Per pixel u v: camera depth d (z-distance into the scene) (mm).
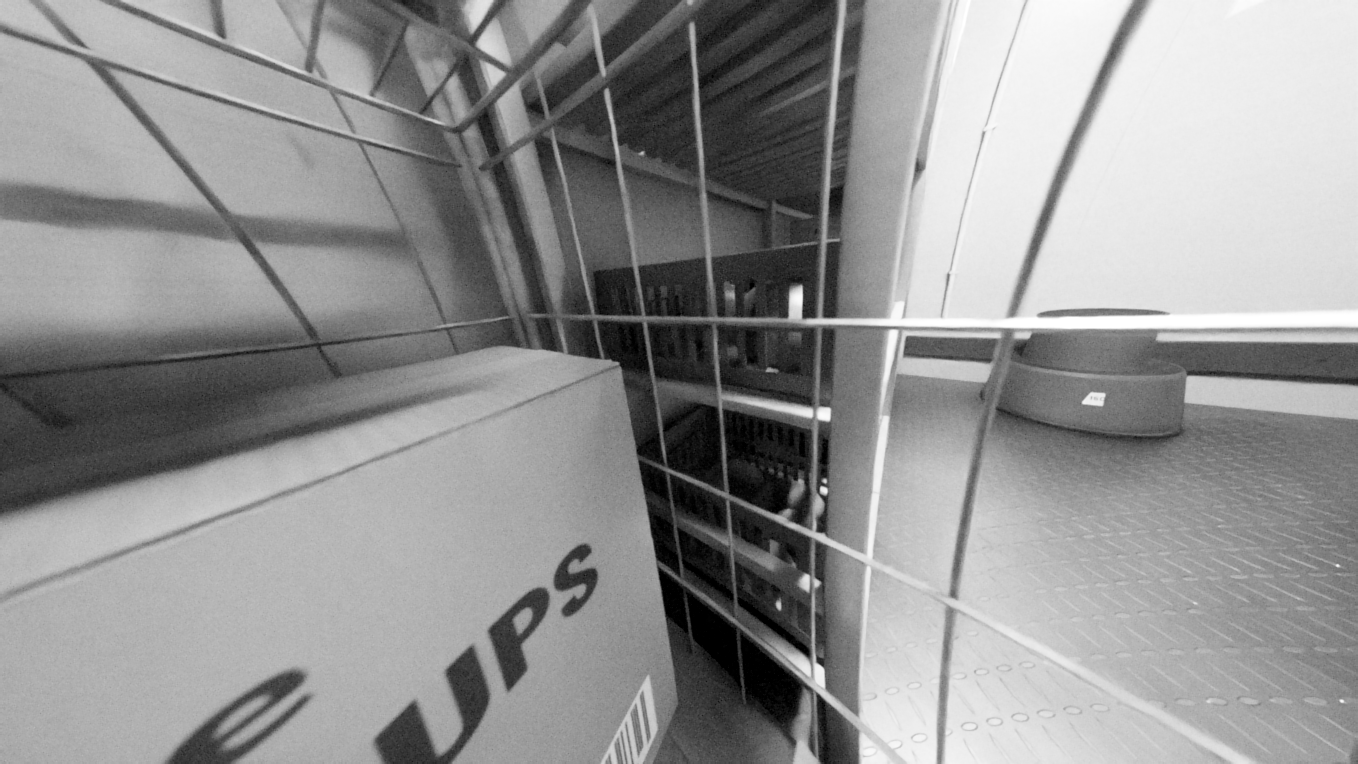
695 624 639
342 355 331
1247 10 1117
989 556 740
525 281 400
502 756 205
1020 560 733
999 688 547
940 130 1450
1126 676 574
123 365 235
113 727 113
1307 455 1062
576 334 481
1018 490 922
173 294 275
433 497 154
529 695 213
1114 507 870
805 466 695
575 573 229
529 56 232
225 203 286
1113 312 1187
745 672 565
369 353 344
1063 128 1287
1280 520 855
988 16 1320
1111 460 1035
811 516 230
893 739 497
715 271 338
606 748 283
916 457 1081
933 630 611
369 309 341
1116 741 514
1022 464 1024
